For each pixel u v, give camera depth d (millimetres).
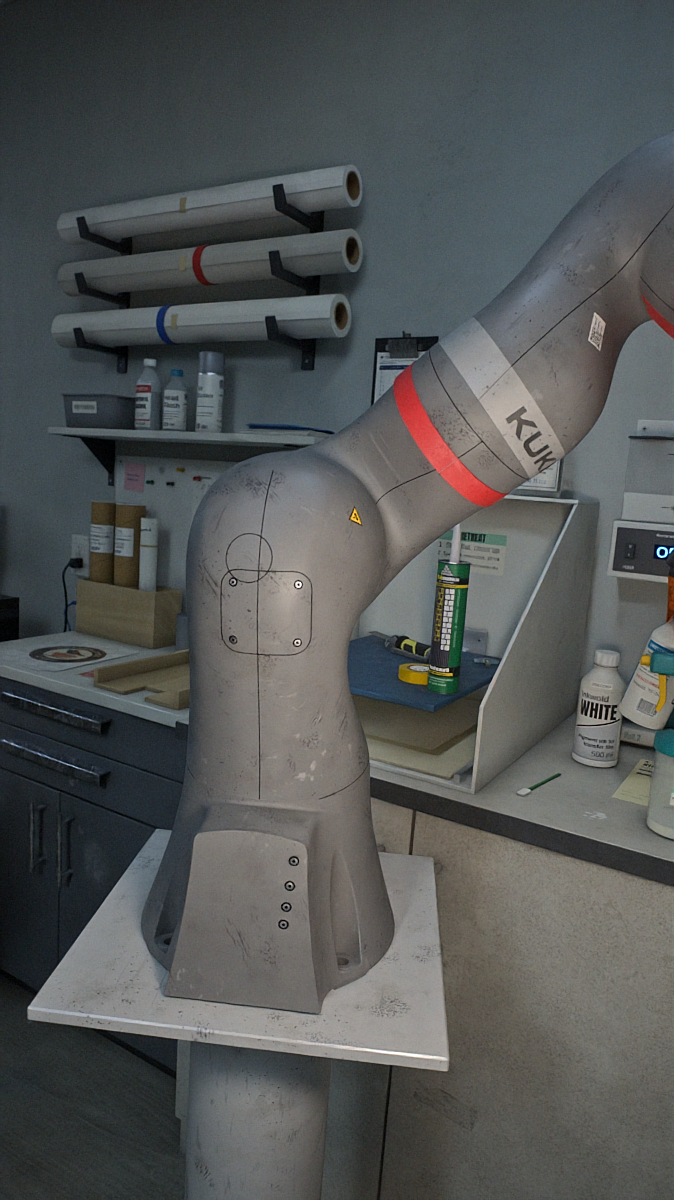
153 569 2080
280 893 608
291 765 646
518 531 1623
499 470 613
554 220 1576
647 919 999
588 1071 1058
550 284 591
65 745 1726
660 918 991
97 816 1694
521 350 578
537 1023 1090
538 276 598
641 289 603
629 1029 1024
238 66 1929
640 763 1308
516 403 582
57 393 2369
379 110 1748
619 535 1447
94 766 1673
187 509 2129
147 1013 612
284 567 595
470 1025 1145
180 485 2134
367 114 1764
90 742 1683
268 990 621
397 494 679
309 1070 728
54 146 2283
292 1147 731
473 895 1123
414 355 1749
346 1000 646
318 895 649
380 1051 590
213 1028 601
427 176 1705
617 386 1544
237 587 600
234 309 1847
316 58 1816
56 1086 1672
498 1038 1123
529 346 578
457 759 1232
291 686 621
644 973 1007
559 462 1476
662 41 1443
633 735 1386
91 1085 1683
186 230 2059
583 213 605
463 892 1131
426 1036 609
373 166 1768
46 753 1727
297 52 1841
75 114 2228
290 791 652
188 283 1950
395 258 1762
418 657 1483
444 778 1160
